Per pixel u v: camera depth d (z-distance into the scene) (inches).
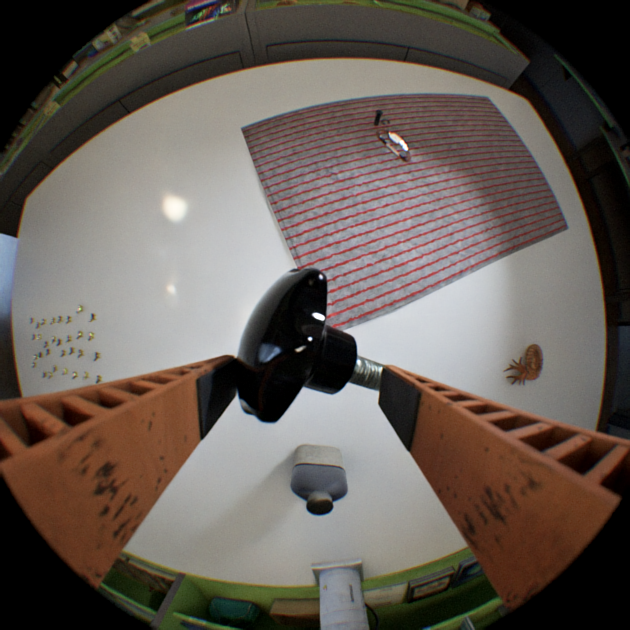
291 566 14.75
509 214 15.69
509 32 31.73
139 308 15.29
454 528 15.03
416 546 14.94
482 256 15.53
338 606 9.36
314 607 22.50
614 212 37.83
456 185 15.67
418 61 17.79
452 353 15.47
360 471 15.16
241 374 3.06
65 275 15.25
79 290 15.24
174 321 15.31
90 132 17.44
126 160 15.62
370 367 4.00
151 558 14.37
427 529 15.02
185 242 15.46
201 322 15.33
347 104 15.78
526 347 15.56
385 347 15.43
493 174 15.78
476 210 15.63
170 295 15.35
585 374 15.60
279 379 2.69
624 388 45.40
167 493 14.86
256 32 13.15
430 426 2.14
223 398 3.17
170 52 12.14
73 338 15.11
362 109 15.78
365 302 15.32
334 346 3.44
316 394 15.29
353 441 15.23
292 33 14.12
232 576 14.56
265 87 15.95
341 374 3.45
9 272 43.56
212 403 2.75
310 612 20.98
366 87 16.06
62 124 12.30
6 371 42.24
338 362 3.42
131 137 15.70
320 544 14.90
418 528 15.02
